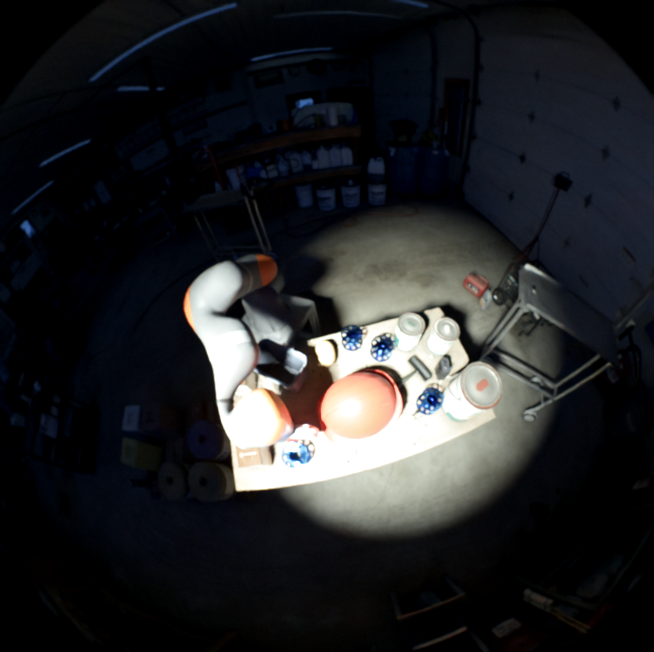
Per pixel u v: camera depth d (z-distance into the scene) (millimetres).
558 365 1387
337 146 2738
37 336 1392
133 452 995
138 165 4612
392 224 2724
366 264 2297
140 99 2407
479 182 2569
